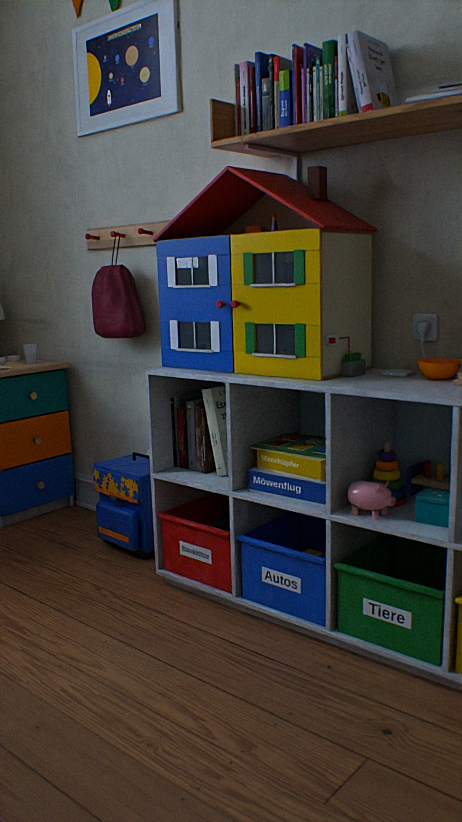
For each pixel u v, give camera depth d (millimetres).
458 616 1775
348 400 1976
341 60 1931
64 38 2974
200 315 2264
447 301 2056
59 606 2379
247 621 2241
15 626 2244
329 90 1971
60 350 3365
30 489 3216
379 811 1412
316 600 2076
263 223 2383
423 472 2138
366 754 1590
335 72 1951
